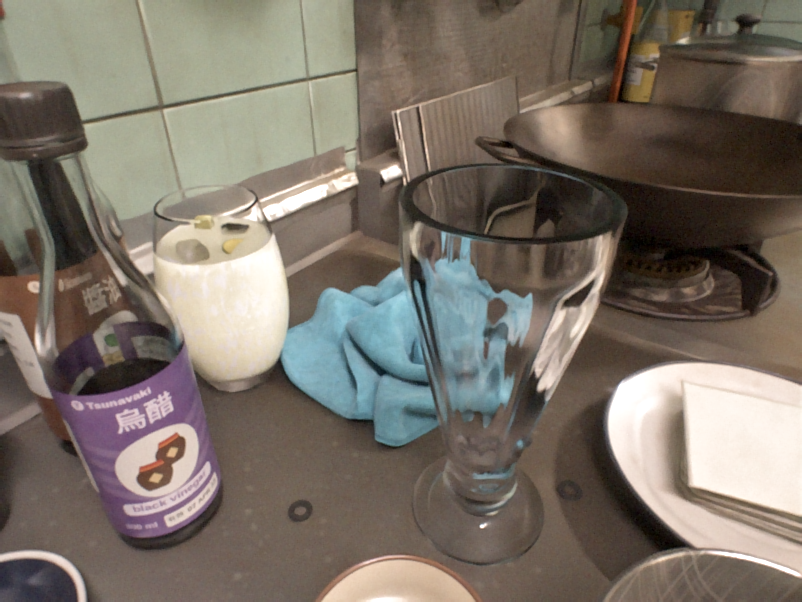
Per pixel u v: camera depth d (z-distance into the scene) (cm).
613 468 32.1
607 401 34.0
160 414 23.5
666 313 50.3
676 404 35.6
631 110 69.4
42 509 29.6
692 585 21.6
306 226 53.0
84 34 32.8
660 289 55.9
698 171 65.0
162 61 37.4
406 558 24.7
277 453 33.1
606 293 54.6
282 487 30.9
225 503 30.0
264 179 48.2
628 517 29.1
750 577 21.0
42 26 30.9
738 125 64.5
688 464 28.6
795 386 35.6
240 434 34.5
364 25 52.6
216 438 34.2
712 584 21.5
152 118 38.0
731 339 47.8
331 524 28.8
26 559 24.8
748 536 27.4
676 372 37.1
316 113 51.2
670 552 21.0
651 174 66.6
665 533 28.3
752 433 30.6
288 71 46.9
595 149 68.0
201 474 26.9
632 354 41.8
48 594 24.4
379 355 37.2
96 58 33.8
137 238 39.7
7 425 34.4
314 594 25.5
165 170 40.0
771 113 71.9
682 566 21.2
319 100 51.1
